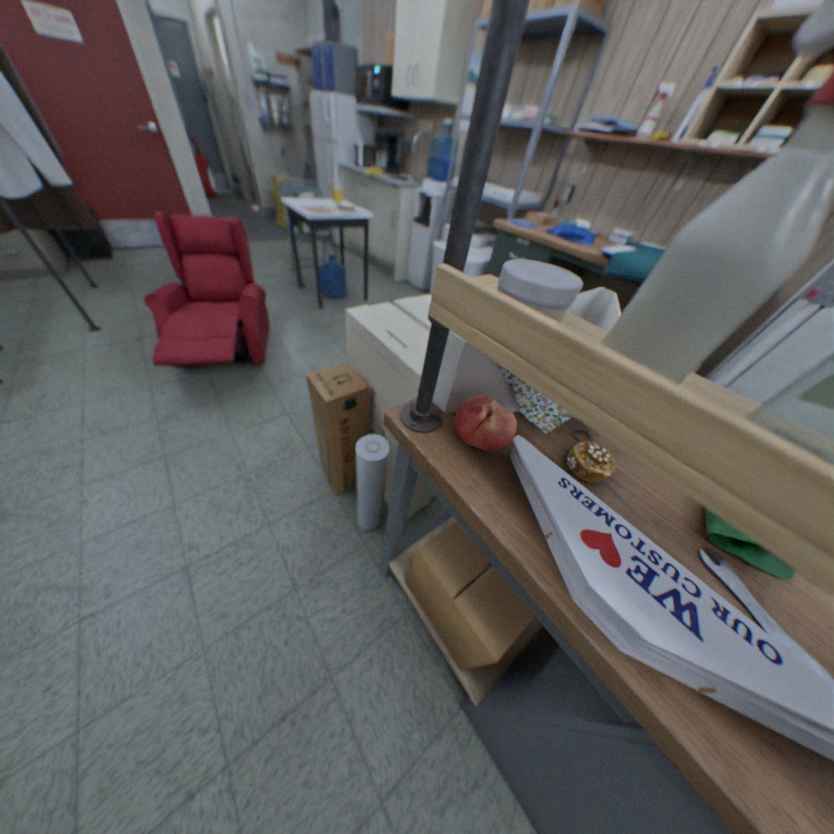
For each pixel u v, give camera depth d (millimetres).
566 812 545
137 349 1938
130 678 857
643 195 1818
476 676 801
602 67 1761
